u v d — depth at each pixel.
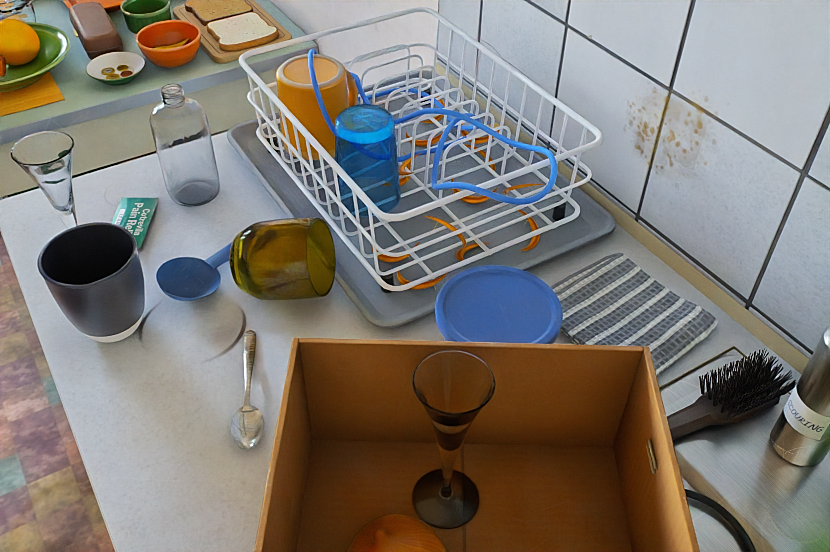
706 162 0.757
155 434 0.680
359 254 0.805
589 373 0.599
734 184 0.737
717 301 0.798
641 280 0.808
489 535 0.606
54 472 1.663
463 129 0.953
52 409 1.779
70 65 1.415
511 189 0.874
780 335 0.754
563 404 0.626
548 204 0.906
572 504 0.626
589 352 0.582
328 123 0.867
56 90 1.350
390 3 1.182
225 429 0.684
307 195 0.876
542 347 0.581
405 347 0.584
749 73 0.679
